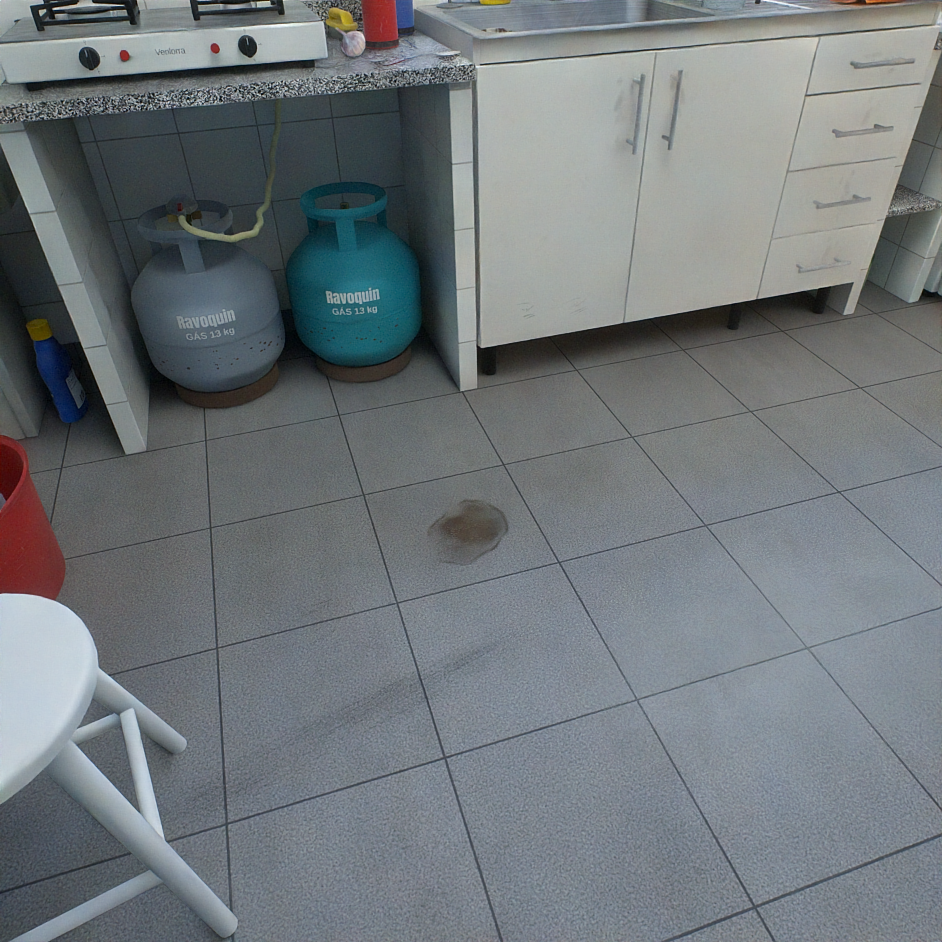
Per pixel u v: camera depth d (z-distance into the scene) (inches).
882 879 40.09
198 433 74.27
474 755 46.31
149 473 69.37
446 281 74.94
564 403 76.99
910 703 48.48
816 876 40.29
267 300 73.63
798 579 57.17
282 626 54.71
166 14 61.18
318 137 78.78
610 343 86.63
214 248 72.97
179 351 71.58
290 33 56.95
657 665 51.26
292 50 57.66
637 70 64.37
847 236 82.55
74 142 69.48
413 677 50.94
